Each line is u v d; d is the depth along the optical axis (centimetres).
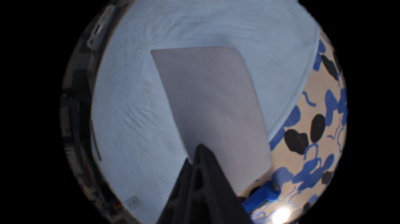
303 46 12.9
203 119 7.7
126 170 34.8
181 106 6.8
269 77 16.5
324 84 12.0
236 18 17.2
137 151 29.8
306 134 14.4
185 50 11.3
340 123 10.0
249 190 18.7
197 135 7.0
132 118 29.3
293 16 12.1
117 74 32.3
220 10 18.1
